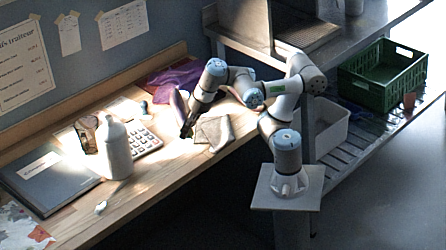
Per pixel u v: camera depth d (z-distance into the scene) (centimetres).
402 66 384.2
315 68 224.3
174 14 283.5
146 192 218.9
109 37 261.4
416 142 365.4
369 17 303.3
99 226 206.1
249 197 299.8
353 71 371.2
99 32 257.3
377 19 301.6
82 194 217.8
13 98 237.1
